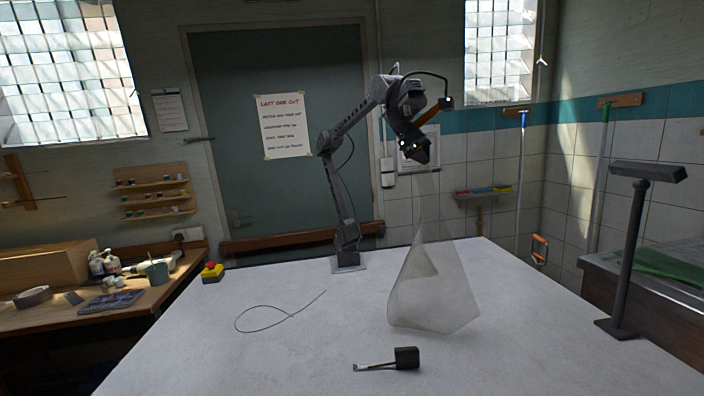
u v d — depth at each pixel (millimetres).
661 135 1181
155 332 806
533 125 1726
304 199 1636
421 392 546
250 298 933
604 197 1451
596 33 1391
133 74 1383
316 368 627
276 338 734
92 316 1014
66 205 1460
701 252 971
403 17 1473
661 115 1173
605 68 1370
